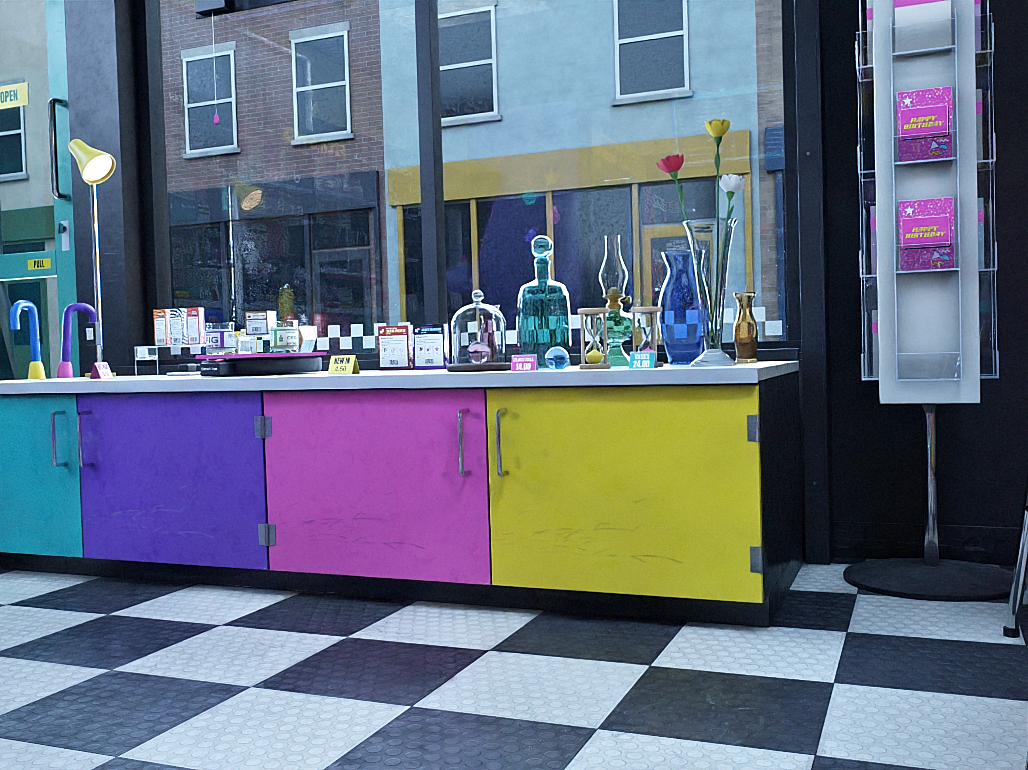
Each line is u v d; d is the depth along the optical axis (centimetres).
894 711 146.8
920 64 212.9
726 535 187.3
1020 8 233.2
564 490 199.1
